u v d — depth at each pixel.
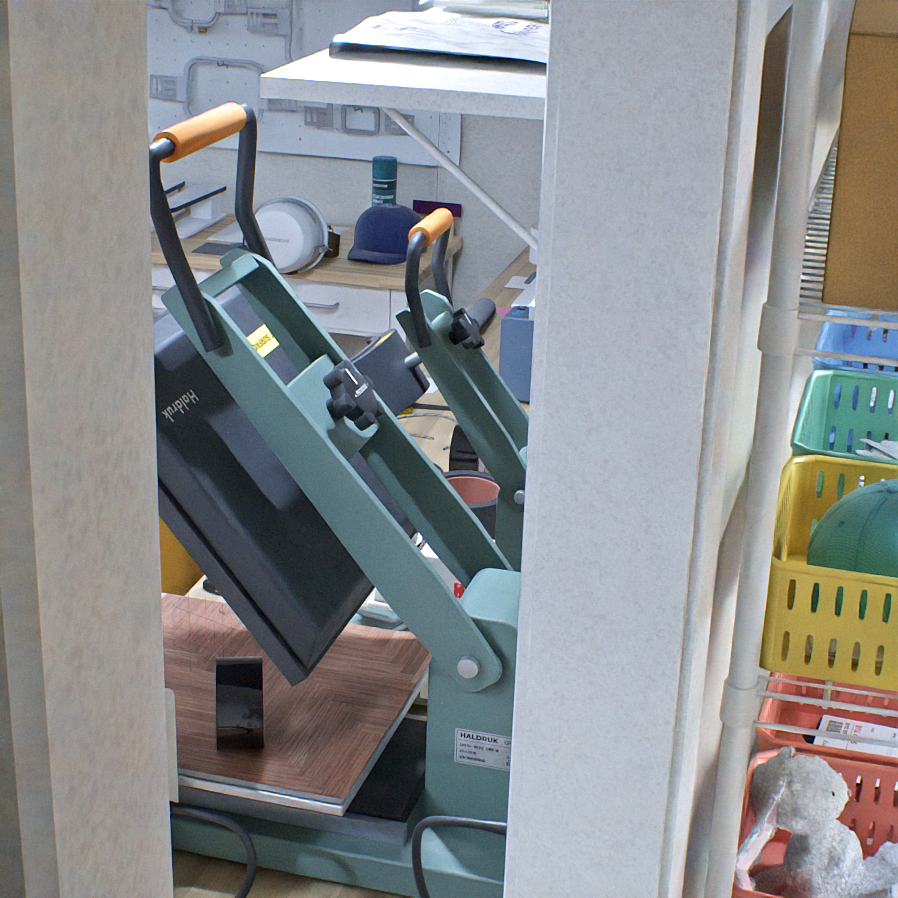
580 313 1.291
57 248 0.253
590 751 1.417
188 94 4.592
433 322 2.144
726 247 1.250
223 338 1.748
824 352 1.379
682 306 1.267
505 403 2.206
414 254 2.052
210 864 1.911
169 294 1.747
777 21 1.507
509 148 4.461
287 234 4.065
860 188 1.356
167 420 1.706
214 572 1.718
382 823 1.858
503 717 1.834
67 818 0.281
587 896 1.466
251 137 1.879
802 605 1.494
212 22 4.497
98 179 0.263
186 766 1.813
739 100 1.211
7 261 0.242
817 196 1.771
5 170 0.237
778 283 1.369
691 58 1.204
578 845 1.451
